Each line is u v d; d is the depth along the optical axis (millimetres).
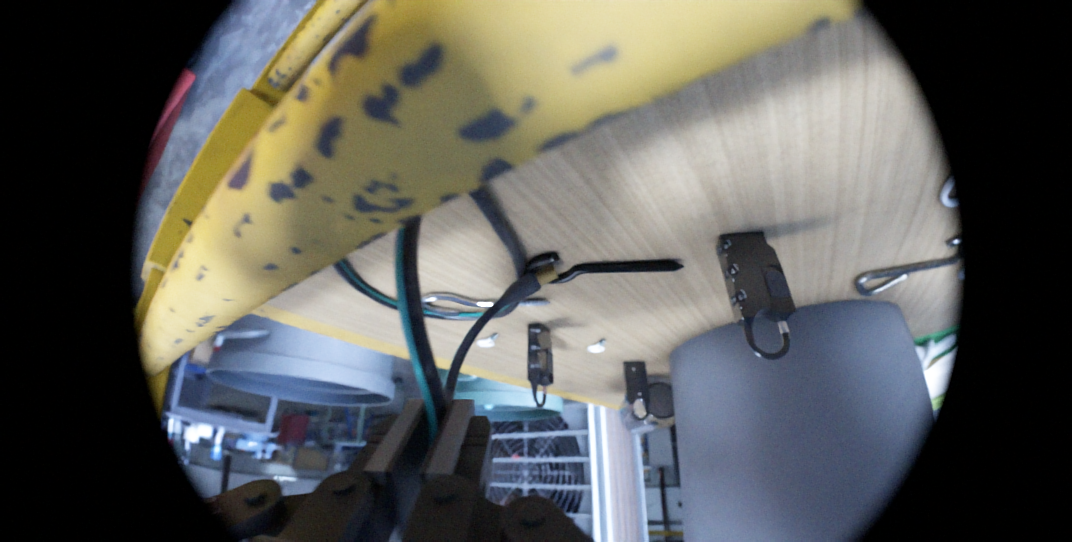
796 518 233
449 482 73
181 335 99
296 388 1244
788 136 136
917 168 146
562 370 491
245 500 63
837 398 254
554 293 266
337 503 67
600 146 142
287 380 1219
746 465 276
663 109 126
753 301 177
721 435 305
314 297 268
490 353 410
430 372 100
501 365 461
